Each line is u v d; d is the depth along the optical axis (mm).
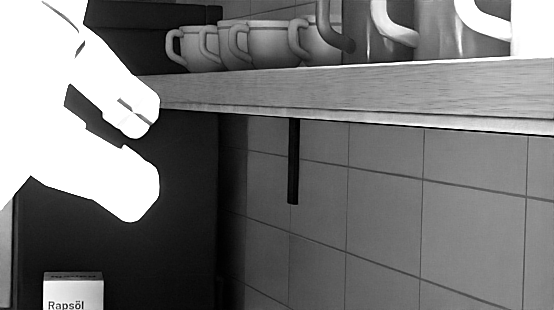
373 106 697
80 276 1404
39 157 343
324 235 1439
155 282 1682
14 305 1653
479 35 775
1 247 1664
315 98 791
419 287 1184
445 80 608
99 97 482
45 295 1363
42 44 401
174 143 1680
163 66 1669
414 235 1196
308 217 1494
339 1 1397
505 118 579
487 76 566
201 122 1691
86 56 477
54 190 1629
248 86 936
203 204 1698
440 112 615
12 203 1666
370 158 1305
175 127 1679
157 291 1683
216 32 1321
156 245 1679
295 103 829
